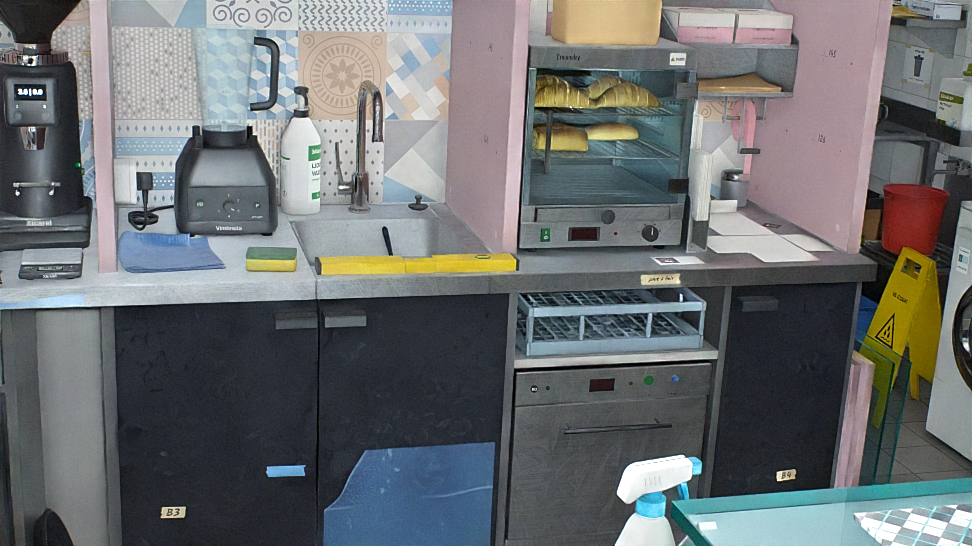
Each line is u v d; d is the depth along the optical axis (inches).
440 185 121.79
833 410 113.80
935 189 205.62
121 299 93.74
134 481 99.22
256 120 115.66
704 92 117.32
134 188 101.03
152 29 111.17
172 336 96.71
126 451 98.37
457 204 117.53
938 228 201.78
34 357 113.03
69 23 109.33
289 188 114.33
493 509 107.95
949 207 209.72
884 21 106.38
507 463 107.98
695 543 30.62
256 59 114.13
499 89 103.04
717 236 114.69
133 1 110.12
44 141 100.86
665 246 111.21
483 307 102.46
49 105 99.34
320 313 99.16
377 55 116.75
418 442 104.41
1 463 97.39
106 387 97.39
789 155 121.08
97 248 102.17
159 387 97.58
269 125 116.09
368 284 98.21
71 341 116.98
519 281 101.31
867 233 215.08
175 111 113.64
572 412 108.47
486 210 107.90
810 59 116.84
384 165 119.85
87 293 92.99
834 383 113.01
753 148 122.19
